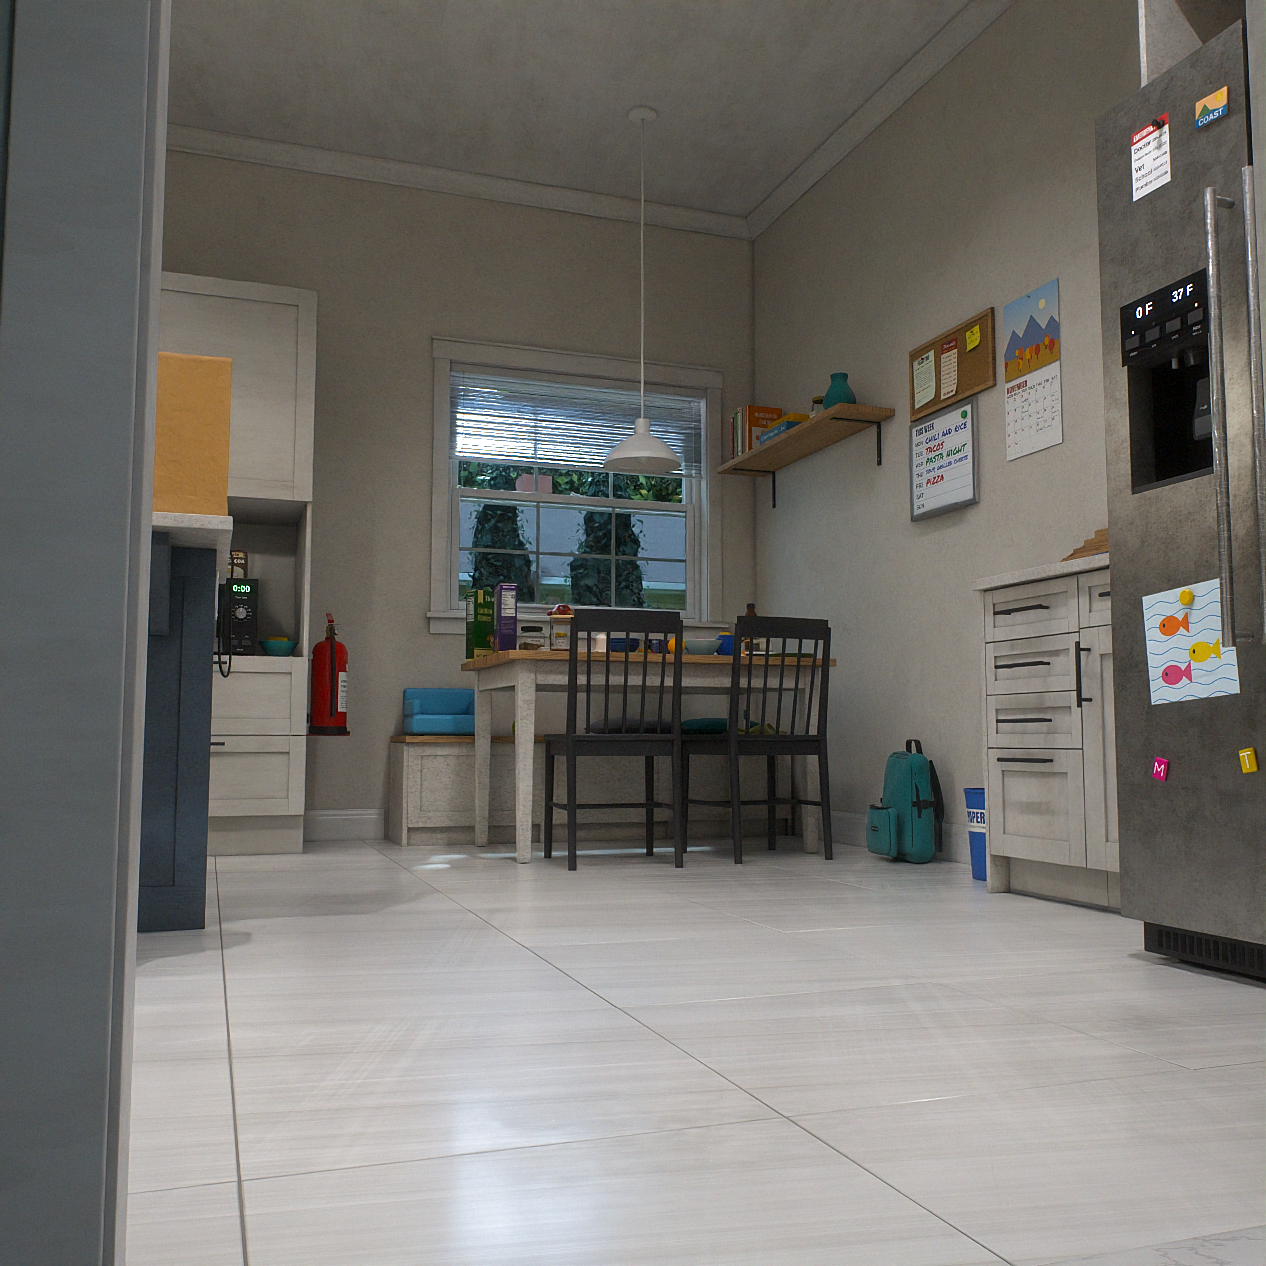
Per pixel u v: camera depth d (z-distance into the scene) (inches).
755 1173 47.47
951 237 174.16
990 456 163.83
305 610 181.41
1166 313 92.10
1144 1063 63.80
